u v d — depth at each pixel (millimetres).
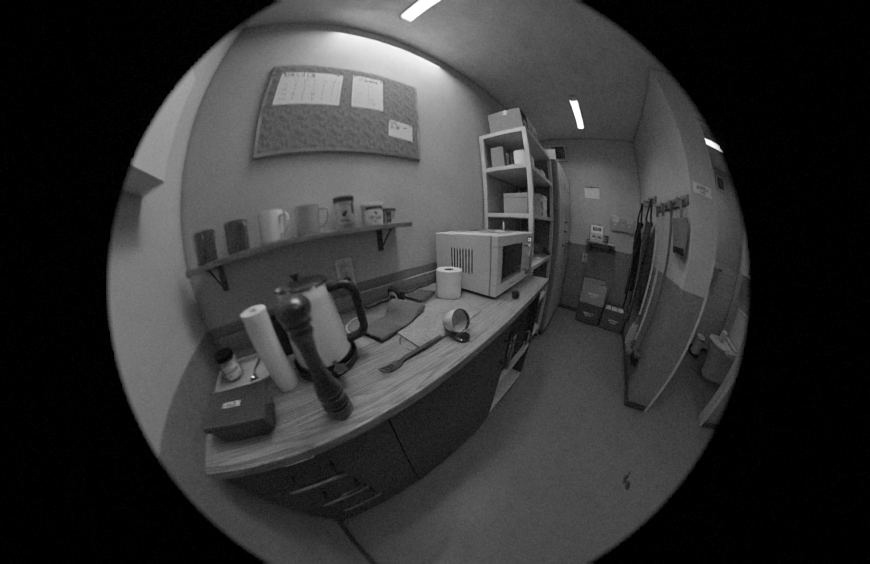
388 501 461
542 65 439
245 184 334
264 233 364
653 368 478
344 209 521
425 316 623
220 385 223
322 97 370
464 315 527
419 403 380
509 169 947
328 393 238
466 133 915
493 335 506
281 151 373
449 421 525
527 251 875
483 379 610
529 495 399
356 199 627
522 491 436
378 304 745
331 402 240
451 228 1006
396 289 711
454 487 544
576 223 1787
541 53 328
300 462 186
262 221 351
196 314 260
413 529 309
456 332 528
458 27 273
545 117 1130
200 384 174
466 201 1043
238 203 336
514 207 1044
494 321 567
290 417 234
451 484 563
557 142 1549
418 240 873
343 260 647
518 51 383
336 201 508
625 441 385
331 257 619
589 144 1234
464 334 506
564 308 2193
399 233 794
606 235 1433
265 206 409
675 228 339
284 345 405
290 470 168
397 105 577
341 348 382
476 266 737
